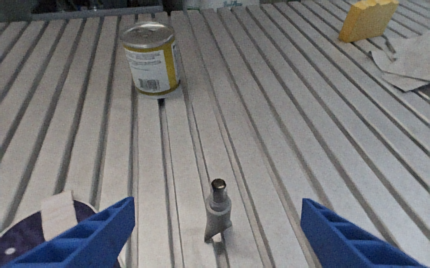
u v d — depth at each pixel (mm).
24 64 416
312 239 121
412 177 254
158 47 288
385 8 431
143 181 250
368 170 260
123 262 198
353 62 420
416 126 306
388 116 326
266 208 230
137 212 228
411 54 397
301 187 246
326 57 433
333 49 440
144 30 314
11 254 195
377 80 378
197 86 362
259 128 302
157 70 309
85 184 247
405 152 277
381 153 276
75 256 81
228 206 167
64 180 264
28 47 440
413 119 315
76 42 467
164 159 284
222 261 209
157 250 204
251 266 196
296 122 310
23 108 334
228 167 262
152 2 1113
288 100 340
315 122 310
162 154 275
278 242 209
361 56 423
